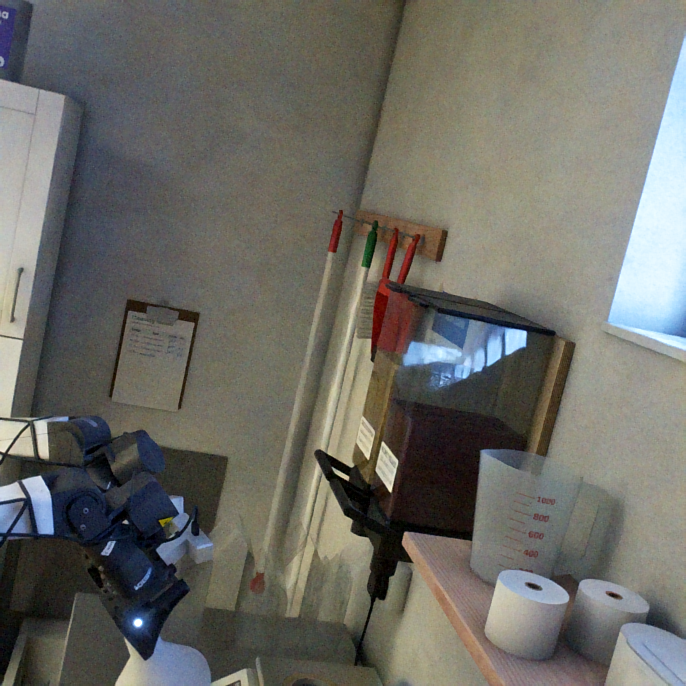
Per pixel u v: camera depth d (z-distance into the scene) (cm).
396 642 176.9
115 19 259.5
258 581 281.0
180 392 283.0
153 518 110.8
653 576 100.5
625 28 131.4
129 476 124.3
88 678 160.9
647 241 119.6
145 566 113.5
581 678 89.1
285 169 277.0
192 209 273.8
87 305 273.2
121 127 265.4
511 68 174.2
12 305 216.6
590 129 136.4
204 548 114.8
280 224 279.9
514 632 90.7
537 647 90.5
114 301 274.5
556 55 154.2
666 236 120.0
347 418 247.8
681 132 117.6
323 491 259.1
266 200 277.6
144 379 280.0
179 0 261.9
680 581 95.8
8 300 220.4
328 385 278.5
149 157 268.5
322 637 195.6
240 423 289.5
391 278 230.5
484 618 97.9
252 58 268.9
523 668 88.4
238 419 289.1
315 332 269.9
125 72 262.7
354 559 215.8
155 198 271.1
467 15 208.9
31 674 277.1
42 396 275.7
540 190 150.2
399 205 236.3
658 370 107.1
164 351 279.7
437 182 207.4
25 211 217.2
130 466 123.7
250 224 278.1
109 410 280.5
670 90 116.2
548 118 152.5
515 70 171.9
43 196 217.4
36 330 246.5
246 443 291.2
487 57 189.4
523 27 172.1
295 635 193.8
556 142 147.5
